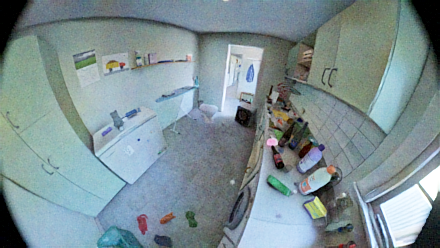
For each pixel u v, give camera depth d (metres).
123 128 0.774
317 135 0.697
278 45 1.417
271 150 0.688
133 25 0.564
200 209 0.902
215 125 2.435
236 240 0.295
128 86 1.023
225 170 1.443
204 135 2.094
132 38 0.690
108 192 0.520
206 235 0.618
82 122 0.412
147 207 0.740
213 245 0.512
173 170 1.324
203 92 2.958
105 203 0.419
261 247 0.166
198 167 1.442
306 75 0.809
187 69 2.158
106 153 0.548
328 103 0.576
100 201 0.358
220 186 1.210
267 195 0.399
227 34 1.722
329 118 0.545
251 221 0.288
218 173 1.389
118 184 0.704
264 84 2.070
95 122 0.625
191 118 2.578
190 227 0.678
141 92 1.297
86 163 0.317
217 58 2.193
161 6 0.485
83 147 0.305
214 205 0.968
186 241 0.513
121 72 0.818
